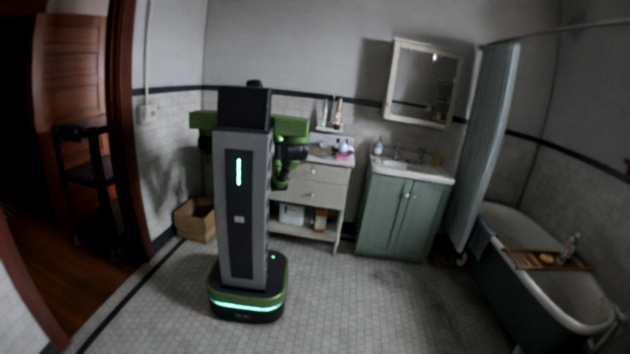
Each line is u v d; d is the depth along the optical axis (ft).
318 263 6.678
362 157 7.313
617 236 3.128
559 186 5.355
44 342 2.325
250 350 4.014
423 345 4.382
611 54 3.157
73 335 3.109
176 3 4.895
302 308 5.159
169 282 5.171
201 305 4.777
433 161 6.803
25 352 1.820
